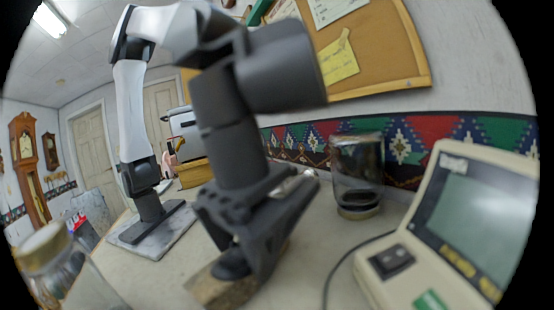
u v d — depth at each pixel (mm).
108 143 1633
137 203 271
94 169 1616
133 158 244
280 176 155
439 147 98
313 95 96
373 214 208
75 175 1368
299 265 165
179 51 107
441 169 91
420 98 152
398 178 218
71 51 530
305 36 84
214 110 124
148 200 282
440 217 77
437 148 100
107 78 1391
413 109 168
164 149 2021
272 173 159
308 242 201
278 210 130
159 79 1853
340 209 236
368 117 249
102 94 1494
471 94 79
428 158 162
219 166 140
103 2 376
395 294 64
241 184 142
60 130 1157
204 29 100
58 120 1105
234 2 573
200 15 98
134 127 241
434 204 88
